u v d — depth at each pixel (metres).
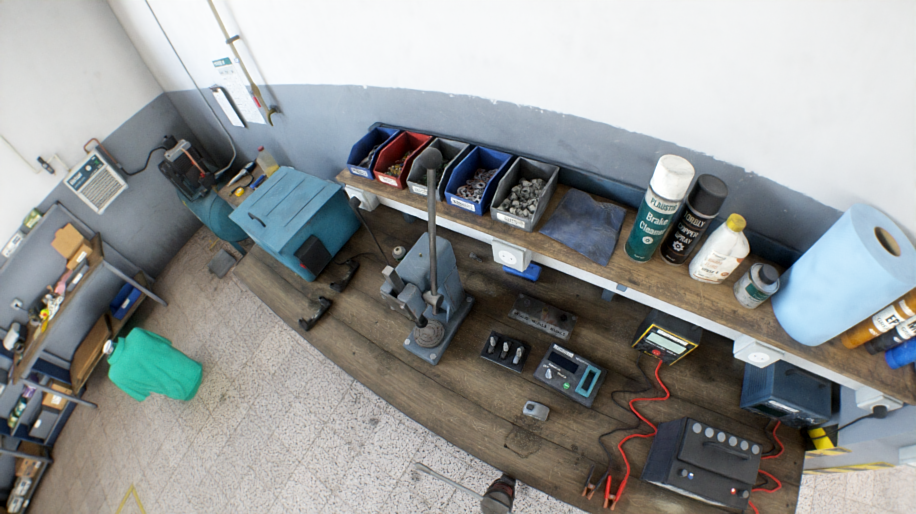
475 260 1.188
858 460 0.510
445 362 0.966
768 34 0.313
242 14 0.791
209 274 2.456
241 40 0.917
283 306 1.137
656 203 0.494
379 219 1.367
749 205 0.551
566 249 0.668
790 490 0.581
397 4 0.584
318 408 1.706
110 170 1.647
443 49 0.643
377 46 0.711
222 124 1.761
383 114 0.926
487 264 1.172
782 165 0.447
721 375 0.835
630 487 0.695
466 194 0.783
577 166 0.738
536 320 1.011
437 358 0.946
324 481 1.443
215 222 1.932
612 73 0.514
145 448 1.466
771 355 0.510
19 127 0.900
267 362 1.902
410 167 0.817
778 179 0.471
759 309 0.532
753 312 0.531
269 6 0.720
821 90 0.315
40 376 1.292
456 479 1.447
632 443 0.766
